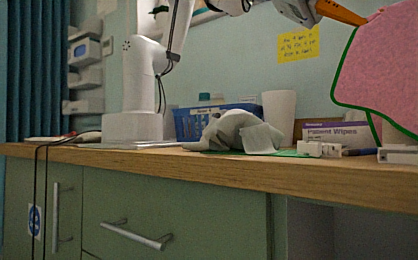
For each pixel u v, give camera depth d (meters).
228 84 0.897
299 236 0.361
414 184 0.201
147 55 0.587
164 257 0.412
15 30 1.342
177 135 0.715
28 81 1.370
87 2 1.525
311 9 0.394
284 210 0.313
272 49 0.799
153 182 0.434
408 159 0.242
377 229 0.610
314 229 0.451
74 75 1.519
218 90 0.923
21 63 1.391
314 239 0.448
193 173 0.341
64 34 1.560
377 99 0.327
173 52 0.675
